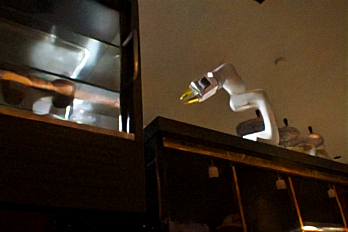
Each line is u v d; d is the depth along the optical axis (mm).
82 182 607
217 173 825
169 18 2844
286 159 975
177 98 3932
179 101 3993
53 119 635
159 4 2707
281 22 3002
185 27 2950
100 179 630
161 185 714
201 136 819
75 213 595
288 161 987
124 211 628
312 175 1052
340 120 4790
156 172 725
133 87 791
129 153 694
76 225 552
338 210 1045
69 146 625
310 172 1054
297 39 3218
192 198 744
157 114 4216
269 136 1482
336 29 3140
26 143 584
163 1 2685
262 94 1520
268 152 941
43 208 559
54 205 562
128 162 682
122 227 595
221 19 2906
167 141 780
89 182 614
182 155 788
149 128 790
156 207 693
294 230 885
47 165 587
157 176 719
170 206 702
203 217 737
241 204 819
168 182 728
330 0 2822
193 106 4121
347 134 5231
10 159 556
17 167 556
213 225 742
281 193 927
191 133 804
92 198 604
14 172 550
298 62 3532
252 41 3185
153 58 3272
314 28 3105
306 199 978
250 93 1540
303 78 3797
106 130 689
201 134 822
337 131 5104
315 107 4401
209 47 3203
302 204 957
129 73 831
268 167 948
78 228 551
